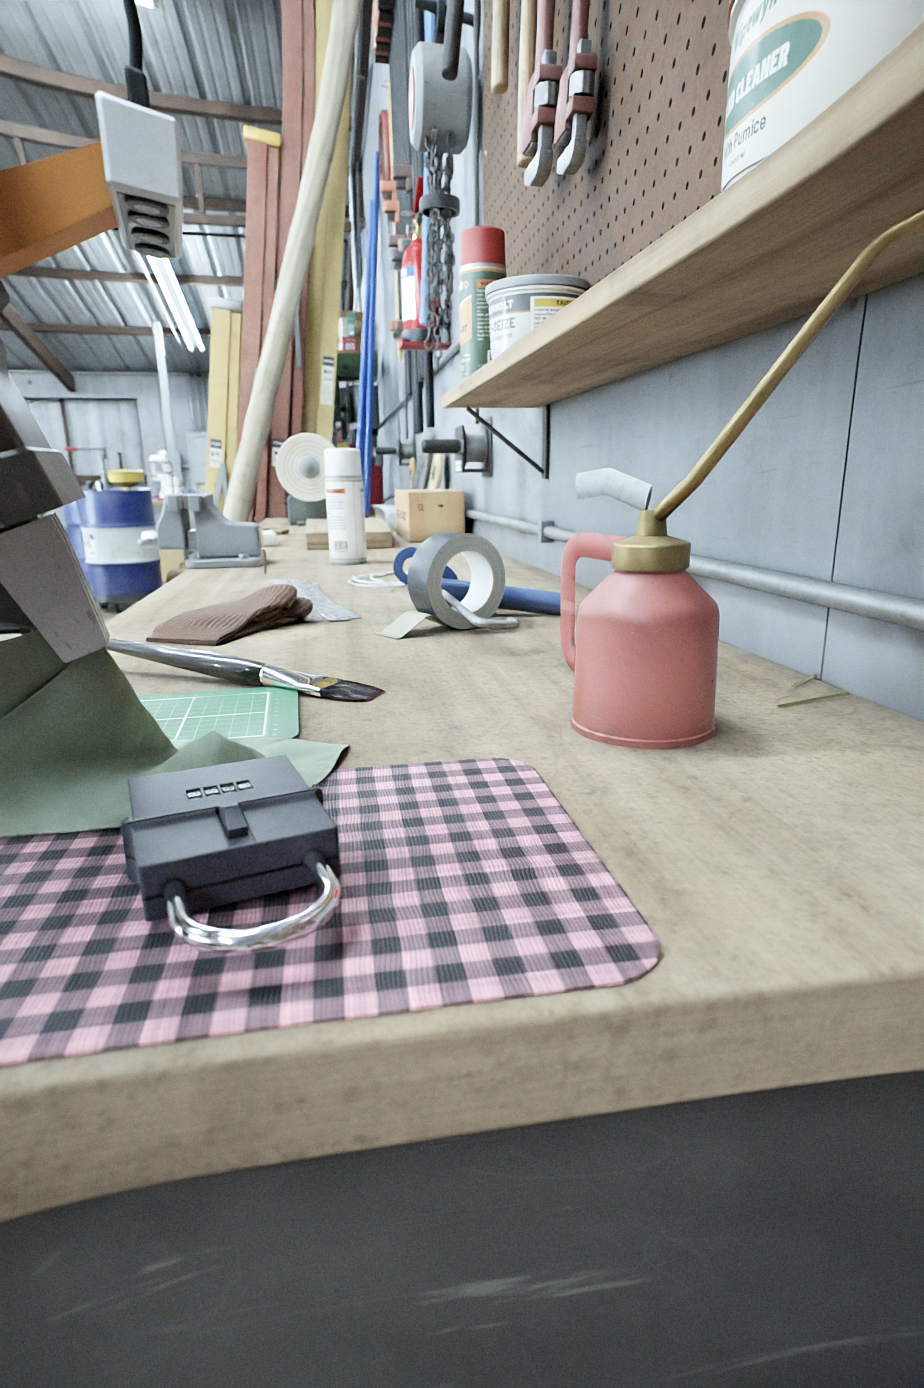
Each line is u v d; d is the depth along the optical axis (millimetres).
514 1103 230
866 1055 248
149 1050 213
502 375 873
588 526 1079
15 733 368
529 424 1357
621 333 629
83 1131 208
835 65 339
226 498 3306
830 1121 279
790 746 442
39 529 338
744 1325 296
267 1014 225
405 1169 253
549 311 867
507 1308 276
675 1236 281
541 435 1286
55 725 374
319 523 2078
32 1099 203
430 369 2250
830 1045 245
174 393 10799
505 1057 225
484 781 393
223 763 368
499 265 1092
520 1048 225
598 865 307
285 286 3193
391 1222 258
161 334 9143
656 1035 232
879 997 243
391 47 2592
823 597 545
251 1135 217
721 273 447
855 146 288
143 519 6572
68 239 324
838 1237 294
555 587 1094
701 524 754
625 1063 233
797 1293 297
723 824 345
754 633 671
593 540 493
